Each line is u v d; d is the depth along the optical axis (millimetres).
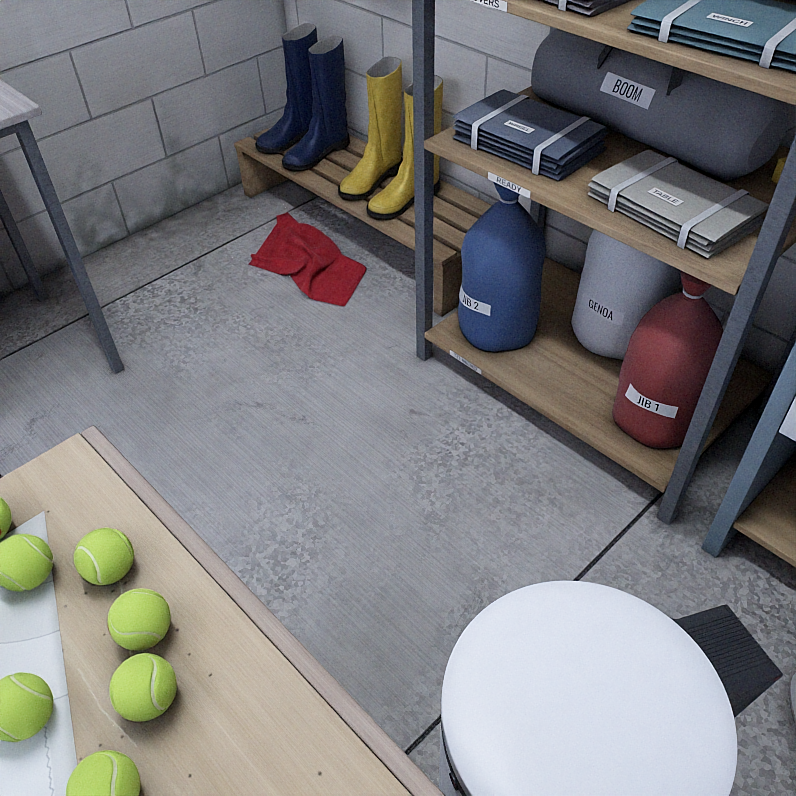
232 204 2999
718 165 1616
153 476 2077
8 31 2241
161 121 2725
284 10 2843
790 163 1232
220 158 2978
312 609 1789
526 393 2080
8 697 774
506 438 2131
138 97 2620
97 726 818
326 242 2758
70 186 2613
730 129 1568
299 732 807
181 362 2385
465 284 2102
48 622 903
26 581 898
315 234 2819
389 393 2264
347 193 2563
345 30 2659
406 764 782
